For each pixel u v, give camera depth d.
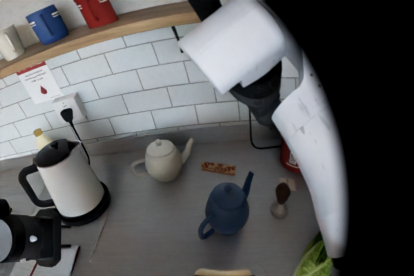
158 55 0.625
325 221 0.114
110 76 0.740
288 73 0.447
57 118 0.943
